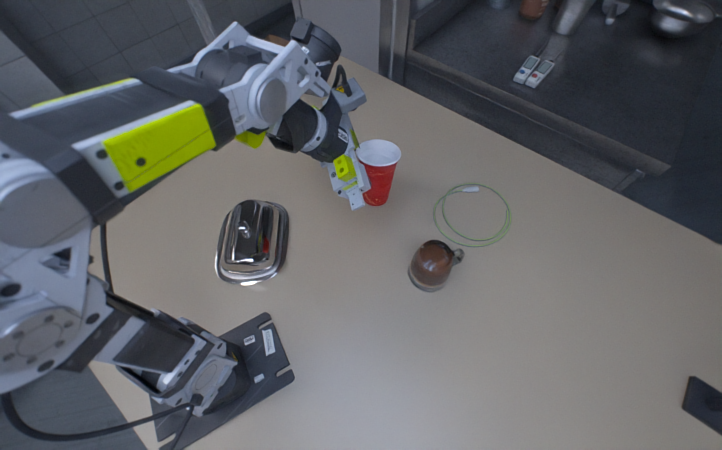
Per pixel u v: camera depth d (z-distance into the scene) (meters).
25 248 0.163
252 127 0.300
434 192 0.698
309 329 0.548
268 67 0.275
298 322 0.554
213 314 0.561
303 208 0.676
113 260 0.614
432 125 0.806
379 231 0.647
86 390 1.233
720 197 1.709
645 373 0.513
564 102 0.763
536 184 0.710
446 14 0.920
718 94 2.149
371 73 0.916
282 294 0.579
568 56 0.860
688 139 1.932
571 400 0.493
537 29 0.929
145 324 0.267
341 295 0.579
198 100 0.228
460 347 0.533
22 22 1.516
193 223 0.657
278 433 0.471
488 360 0.522
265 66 0.274
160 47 2.035
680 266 0.609
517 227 0.653
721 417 0.472
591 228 0.652
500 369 0.516
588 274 0.600
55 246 0.176
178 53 2.139
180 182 0.712
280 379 0.498
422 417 0.481
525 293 0.581
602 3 1.007
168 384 0.322
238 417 0.481
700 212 1.660
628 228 0.652
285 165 0.738
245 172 0.727
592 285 0.589
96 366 0.517
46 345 0.190
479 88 0.823
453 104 0.913
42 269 0.175
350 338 0.540
